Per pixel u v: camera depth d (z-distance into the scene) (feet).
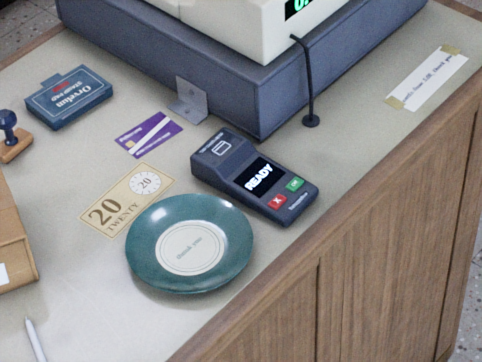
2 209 3.986
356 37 4.794
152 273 4.053
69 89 4.820
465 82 4.825
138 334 3.888
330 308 4.834
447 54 4.966
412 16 5.192
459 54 4.961
